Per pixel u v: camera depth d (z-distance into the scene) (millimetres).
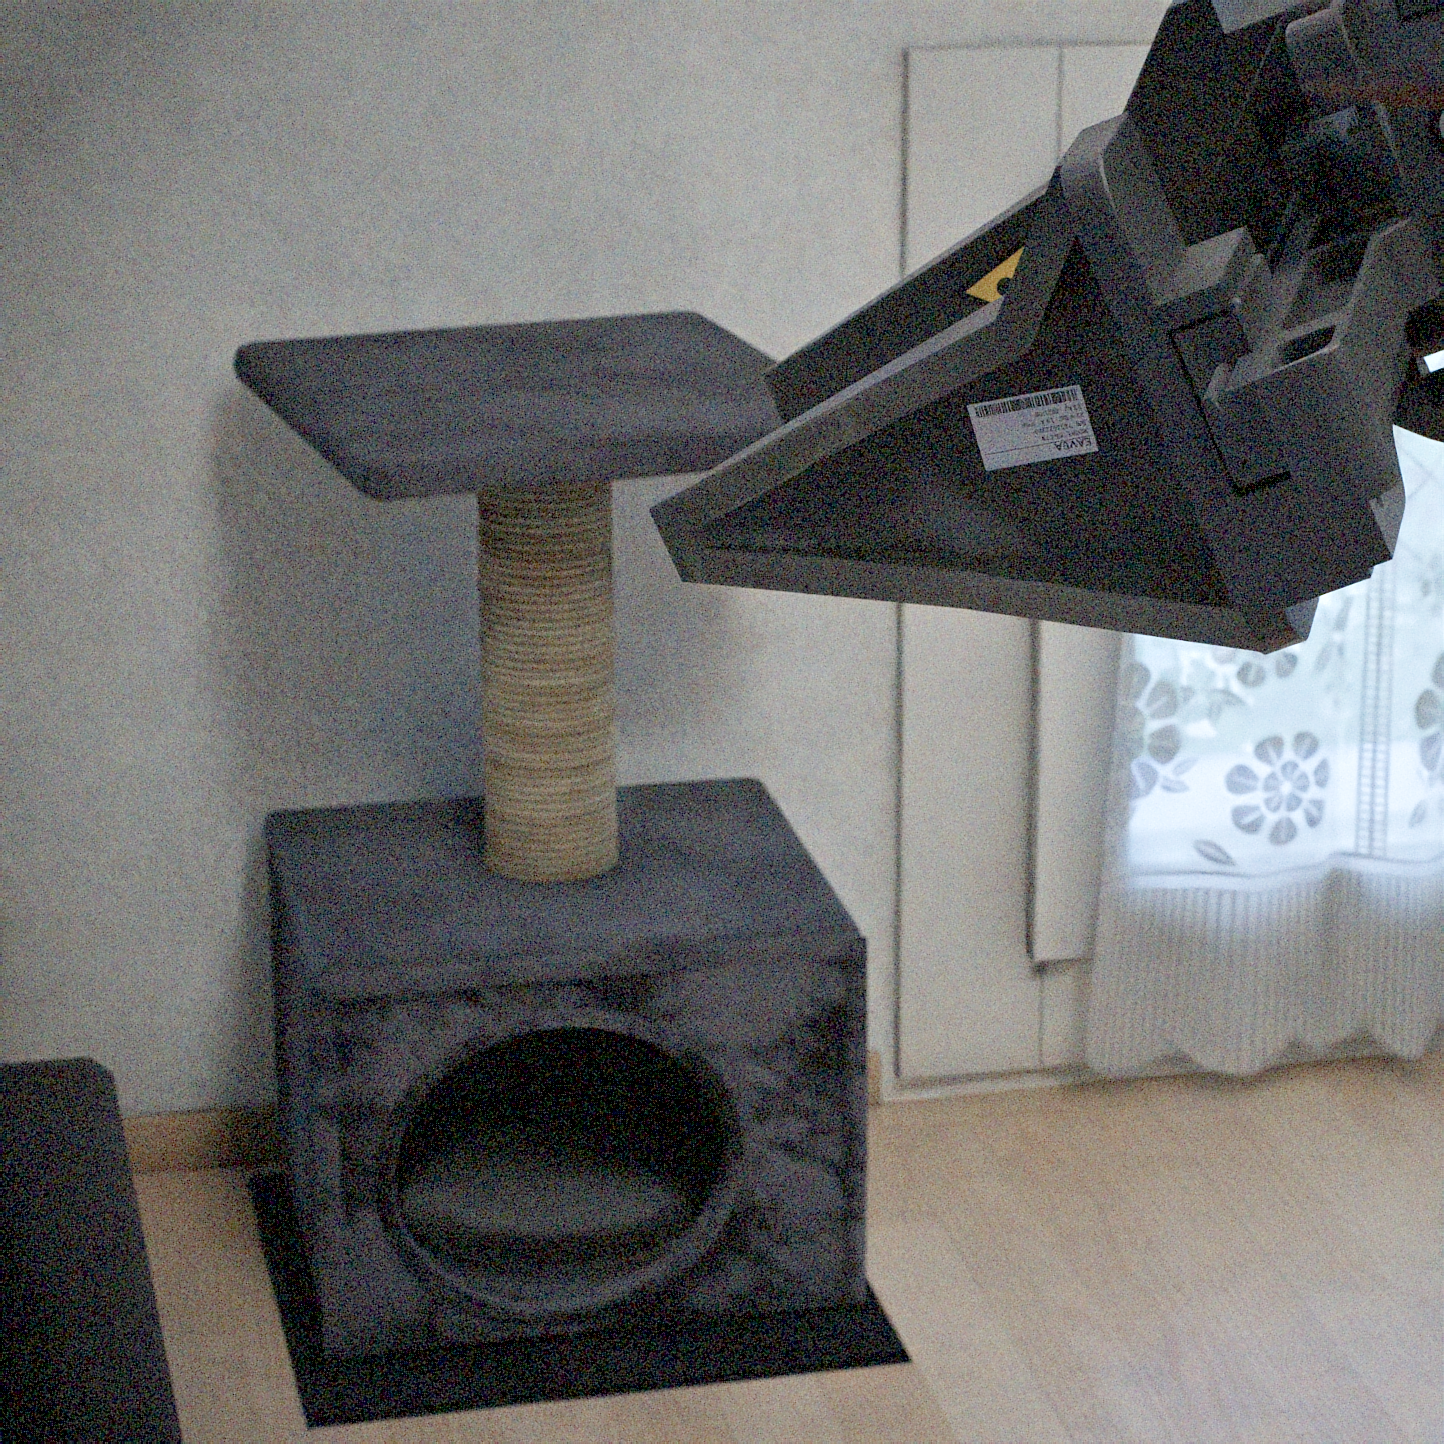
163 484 2688
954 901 2917
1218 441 452
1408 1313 2665
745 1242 2602
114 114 2606
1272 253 514
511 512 2537
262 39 2616
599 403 2475
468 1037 2507
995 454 503
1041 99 2750
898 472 507
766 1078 2570
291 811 2730
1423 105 174
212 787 2760
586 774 2601
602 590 2574
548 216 2701
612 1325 2594
